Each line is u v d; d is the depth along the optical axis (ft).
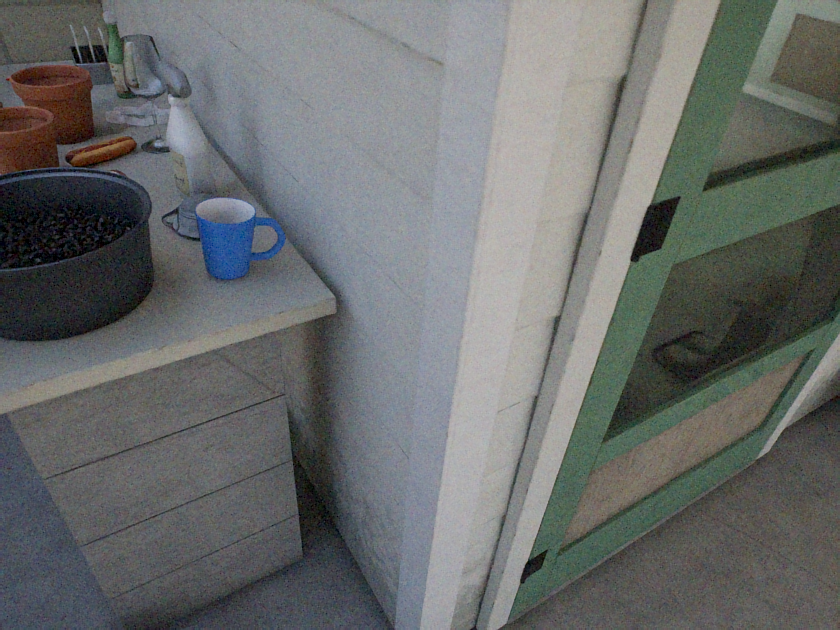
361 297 3.074
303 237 3.567
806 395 5.993
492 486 3.258
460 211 2.026
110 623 4.274
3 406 2.502
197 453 3.473
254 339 3.217
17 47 7.366
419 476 3.048
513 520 3.479
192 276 3.203
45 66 4.309
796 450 6.092
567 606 4.638
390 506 3.690
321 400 4.318
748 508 5.489
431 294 2.372
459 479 2.933
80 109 4.232
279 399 3.585
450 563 3.479
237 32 3.488
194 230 3.459
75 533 3.318
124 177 3.084
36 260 2.772
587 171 2.147
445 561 3.422
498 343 2.432
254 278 3.233
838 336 4.929
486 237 2.023
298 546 4.629
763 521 5.392
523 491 3.287
